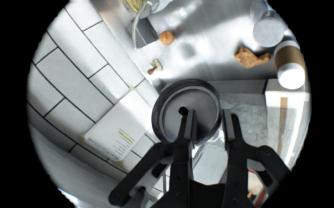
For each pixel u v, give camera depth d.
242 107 0.357
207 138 0.125
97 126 0.469
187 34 0.356
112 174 0.529
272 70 0.282
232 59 0.331
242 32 0.264
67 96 0.403
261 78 0.317
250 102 0.325
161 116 0.178
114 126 0.514
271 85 0.275
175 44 0.411
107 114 0.491
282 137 0.335
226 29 0.281
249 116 0.365
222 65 0.365
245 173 0.066
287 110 0.266
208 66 0.399
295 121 0.269
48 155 0.281
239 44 0.289
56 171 0.251
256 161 0.077
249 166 0.085
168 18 0.350
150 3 0.215
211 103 0.148
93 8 0.418
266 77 0.305
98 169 0.488
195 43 0.364
